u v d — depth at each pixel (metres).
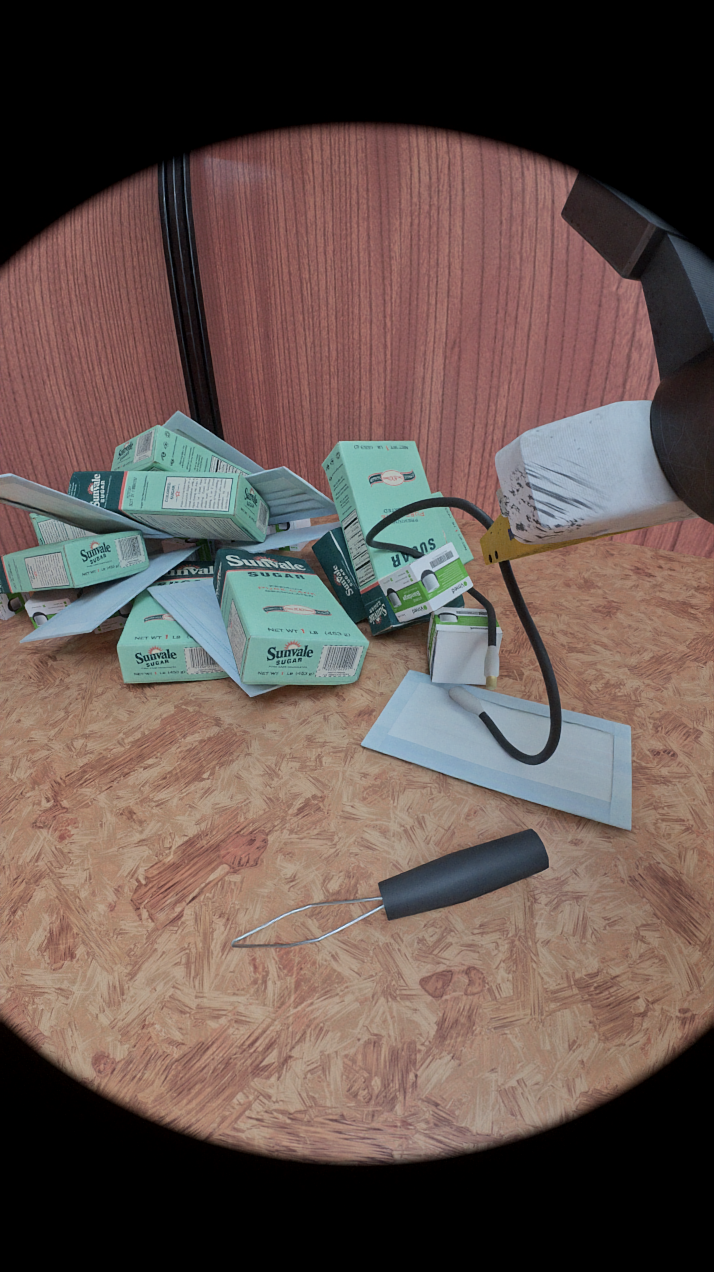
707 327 0.109
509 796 0.280
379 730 0.324
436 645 0.350
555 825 0.260
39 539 0.537
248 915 0.224
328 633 0.321
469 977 0.195
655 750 0.303
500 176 0.449
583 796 0.269
